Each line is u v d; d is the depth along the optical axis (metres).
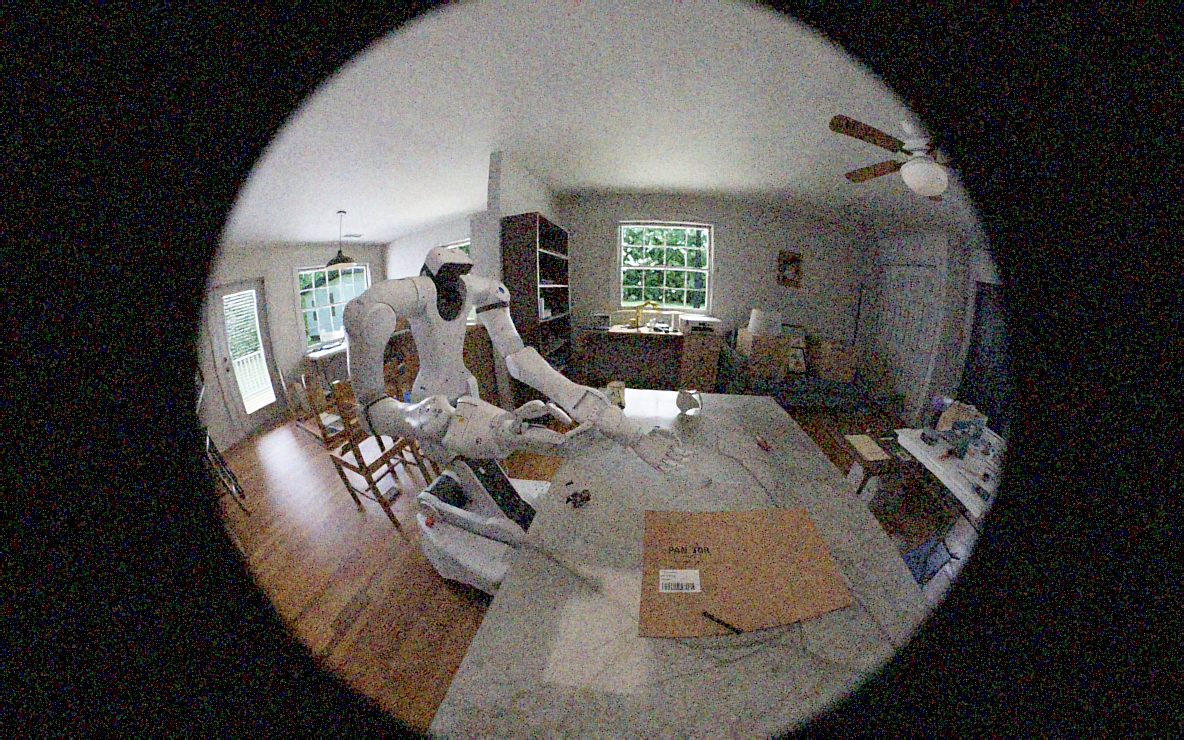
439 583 0.812
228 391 0.958
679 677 0.196
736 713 0.116
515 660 0.220
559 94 0.905
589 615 0.312
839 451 1.682
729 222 2.603
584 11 0.322
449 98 0.737
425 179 1.653
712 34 0.382
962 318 1.112
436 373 0.636
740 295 2.875
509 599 0.327
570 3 0.273
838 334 2.727
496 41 0.425
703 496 0.583
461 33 0.318
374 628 0.469
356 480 1.311
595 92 0.904
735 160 1.545
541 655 0.235
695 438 0.843
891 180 0.854
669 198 2.637
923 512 0.767
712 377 2.687
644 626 0.287
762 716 0.097
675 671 0.207
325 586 0.518
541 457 1.866
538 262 1.964
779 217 2.434
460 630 0.621
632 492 0.612
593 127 1.290
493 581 0.617
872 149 0.682
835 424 2.118
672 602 0.326
